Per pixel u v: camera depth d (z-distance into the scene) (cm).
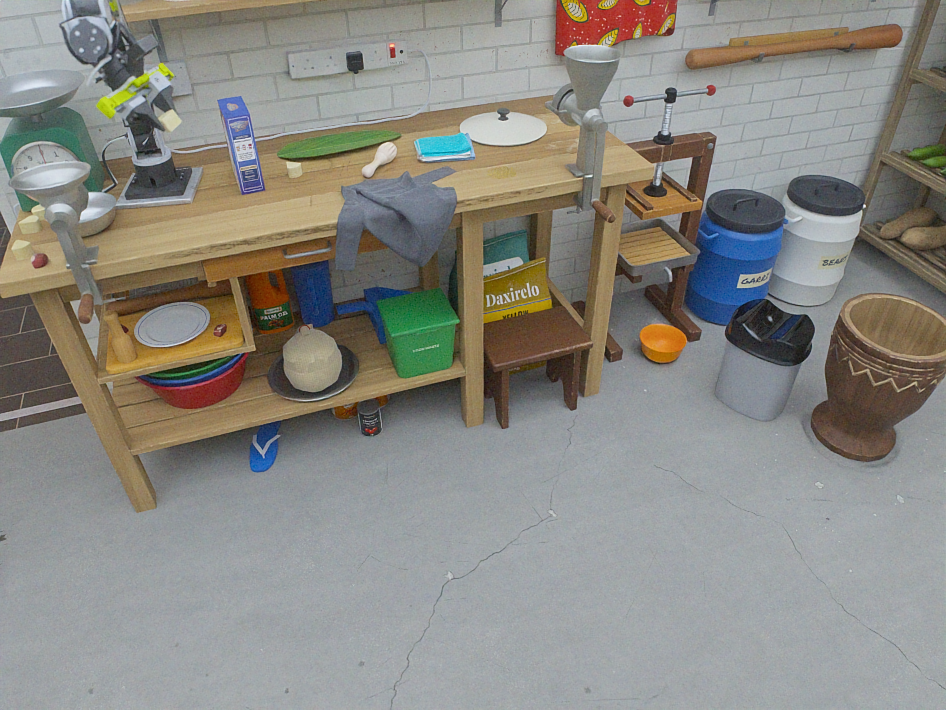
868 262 313.2
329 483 217.8
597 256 212.1
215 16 184.1
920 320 211.7
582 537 201.4
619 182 186.9
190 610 184.3
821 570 191.4
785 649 174.0
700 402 244.1
